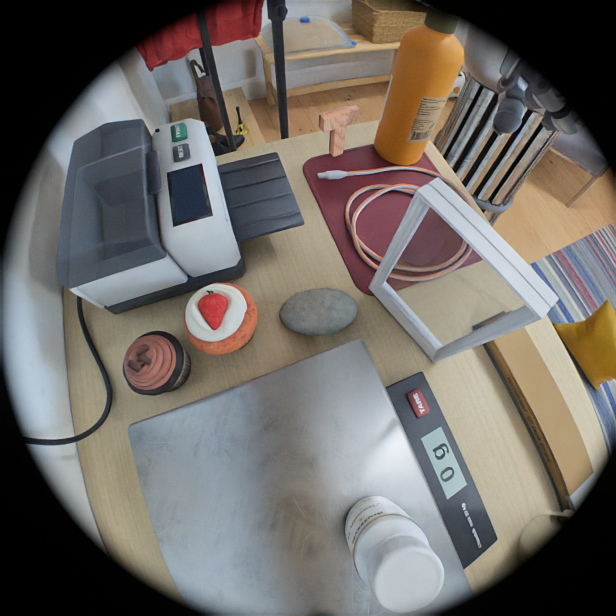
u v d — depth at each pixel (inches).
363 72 72.96
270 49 50.70
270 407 10.17
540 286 6.66
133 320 12.68
